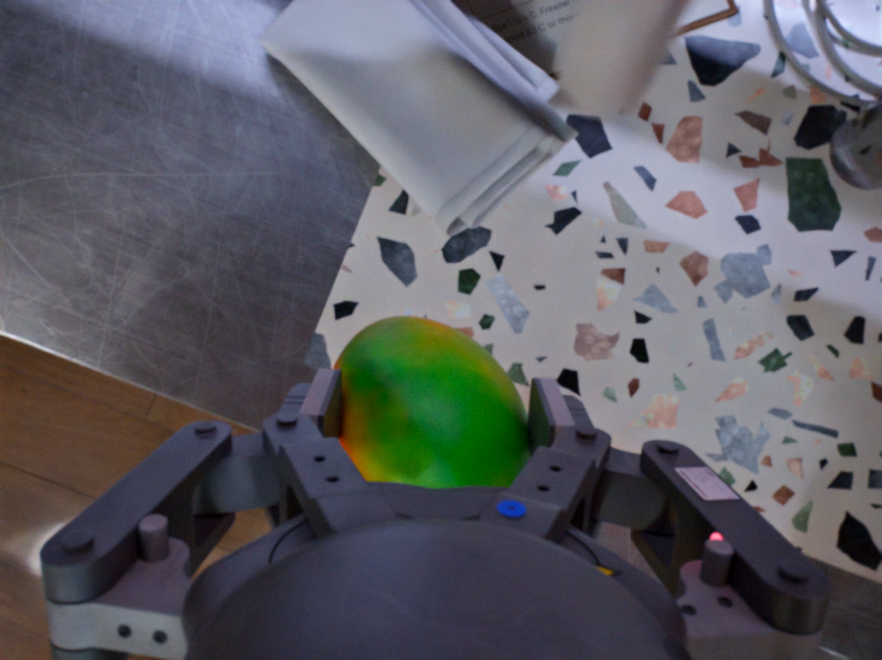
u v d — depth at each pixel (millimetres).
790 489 560
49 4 599
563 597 84
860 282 579
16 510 1429
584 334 572
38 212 579
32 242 577
